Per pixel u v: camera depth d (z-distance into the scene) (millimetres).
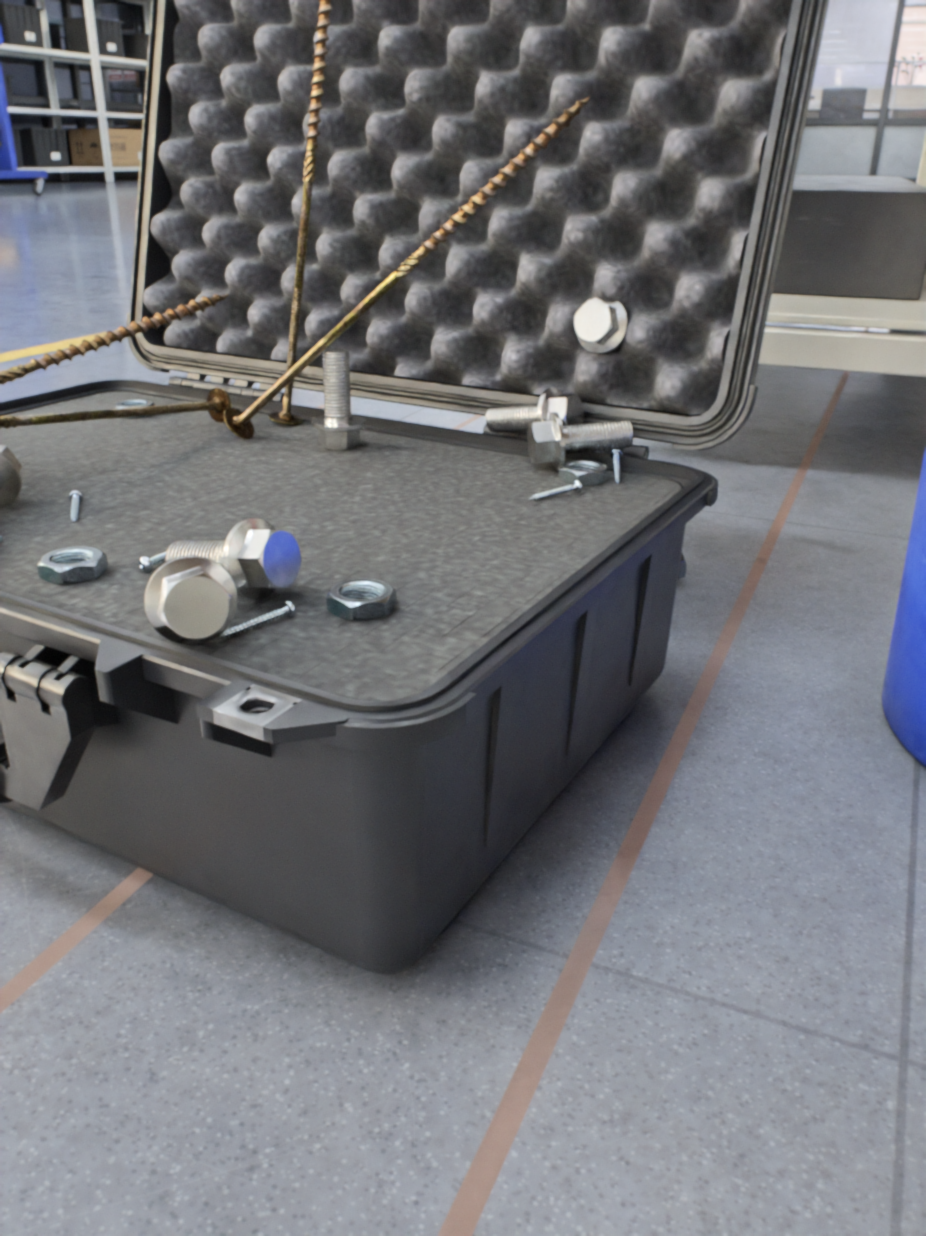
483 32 605
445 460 580
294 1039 354
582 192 597
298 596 402
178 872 406
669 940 401
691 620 675
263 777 354
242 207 691
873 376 1430
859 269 1026
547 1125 324
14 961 386
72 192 6764
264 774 353
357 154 653
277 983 378
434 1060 346
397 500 513
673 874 437
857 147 10106
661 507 486
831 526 850
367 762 326
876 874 439
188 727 365
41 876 431
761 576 747
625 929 406
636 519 491
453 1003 370
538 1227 293
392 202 650
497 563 436
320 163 684
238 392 707
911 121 9818
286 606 381
